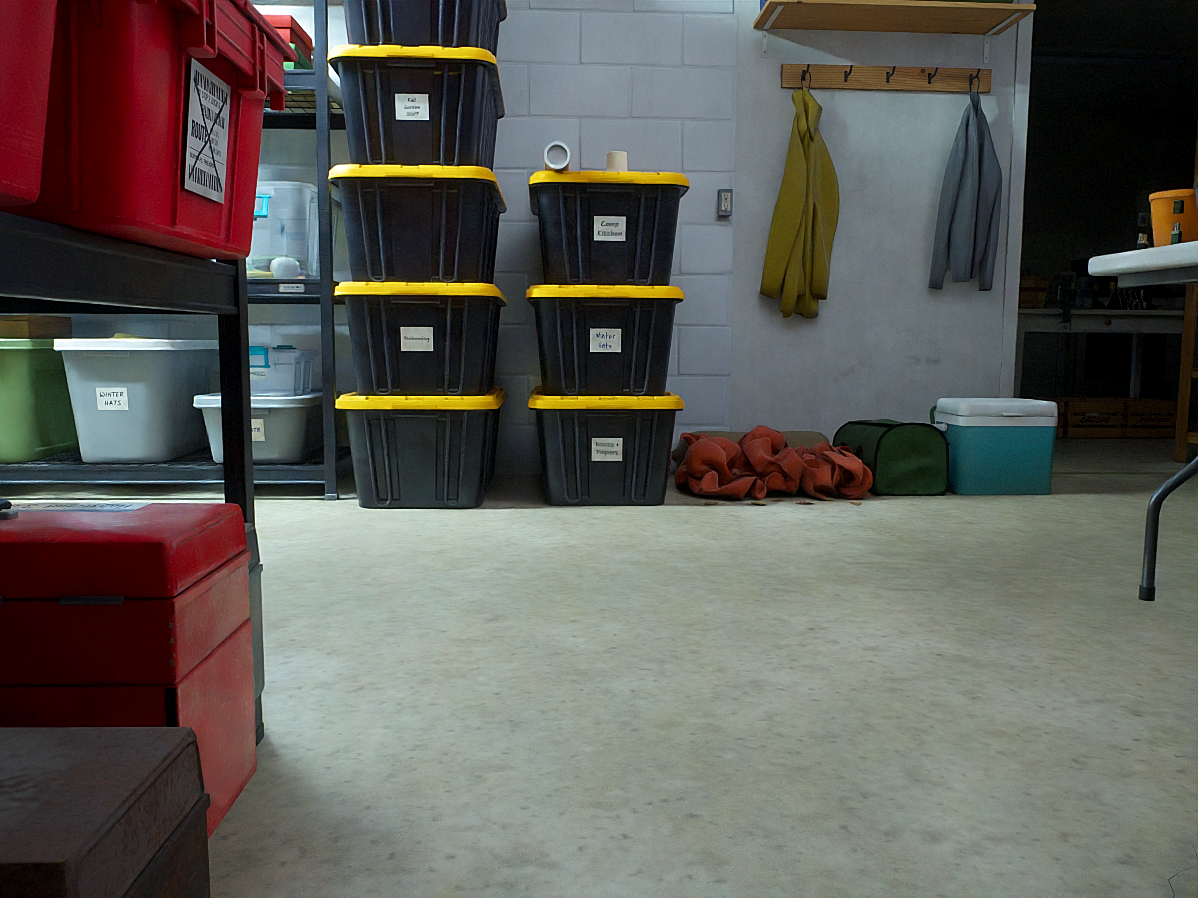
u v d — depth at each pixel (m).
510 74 3.721
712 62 3.755
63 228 0.774
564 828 1.063
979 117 3.769
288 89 3.081
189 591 0.813
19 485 3.505
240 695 0.947
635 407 3.065
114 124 0.773
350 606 1.946
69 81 0.759
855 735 1.322
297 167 3.723
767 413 3.927
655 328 3.079
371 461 3.033
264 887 0.942
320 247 3.133
